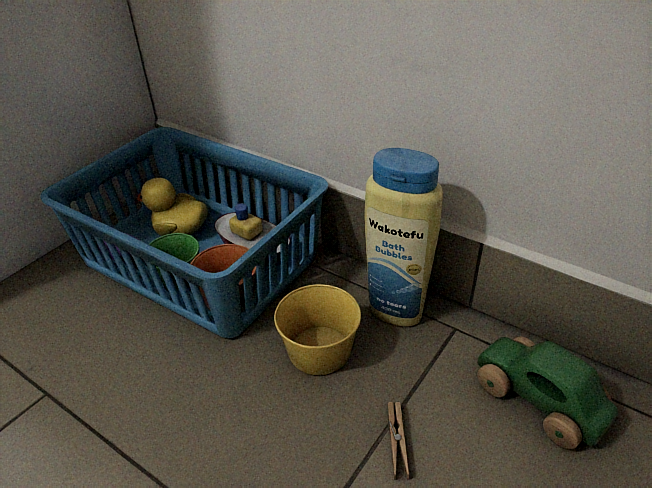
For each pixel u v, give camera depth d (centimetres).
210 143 71.7
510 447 49.9
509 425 51.6
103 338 61.2
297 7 55.6
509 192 53.0
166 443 51.1
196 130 76.2
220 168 72.7
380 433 51.4
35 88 63.9
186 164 76.2
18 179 66.0
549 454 49.3
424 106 53.3
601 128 44.9
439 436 51.0
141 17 70.2
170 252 68.3
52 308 65.0
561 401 48.8
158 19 68.5
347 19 53.1
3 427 53.1
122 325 62.6
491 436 50.8
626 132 44.0
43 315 64.2
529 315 58.5
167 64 72.2
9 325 63.1
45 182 69.0
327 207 67.7
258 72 63.6
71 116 68.8
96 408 54.3
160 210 71.6
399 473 48.3
